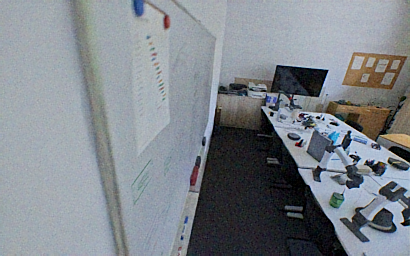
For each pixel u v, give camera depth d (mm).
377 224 1414
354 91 4652
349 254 1221
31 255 191
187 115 884
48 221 207
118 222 328
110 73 257
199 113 1346
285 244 1989
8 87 153
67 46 205
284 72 4289
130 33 294
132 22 296
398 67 4316
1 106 150
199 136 1532
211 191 2665
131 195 370
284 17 4226
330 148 1771
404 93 4526
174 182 767
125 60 291
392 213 1434
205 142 1806
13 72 156
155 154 489
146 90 383
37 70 175
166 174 625
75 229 251
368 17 4029
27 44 164
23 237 180
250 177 3028
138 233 431
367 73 4445
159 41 420
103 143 263
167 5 443
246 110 4675
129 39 295
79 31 206
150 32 367
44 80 183
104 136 258
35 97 176
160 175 556
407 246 1294
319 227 1483
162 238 670
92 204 281
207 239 1981
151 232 529
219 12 2347
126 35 285
